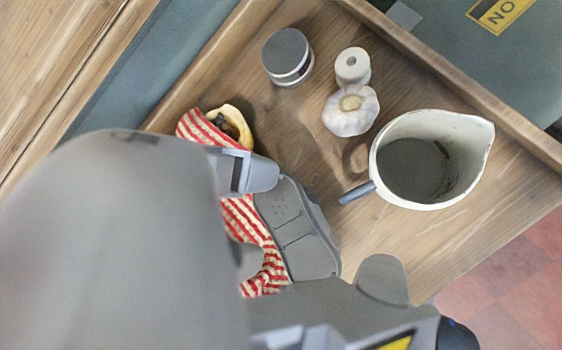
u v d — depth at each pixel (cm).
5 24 18.6
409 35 29.4
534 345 90.5
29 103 14.8
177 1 29.4
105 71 16.2
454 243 28.5
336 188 33.2
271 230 24.6
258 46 38.5
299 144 35.3
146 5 15.0
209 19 33.6
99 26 14.2
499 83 39.6
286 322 5.2
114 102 33.6
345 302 6.3
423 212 29.7
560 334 88.3
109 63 16.0
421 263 29.4
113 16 14.3
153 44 31.3
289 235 24.0
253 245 17.0
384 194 21.5
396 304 6.6
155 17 28.7
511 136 27.0
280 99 36.7
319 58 35.2
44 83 14.6
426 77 30.5
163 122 39.7
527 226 26.5
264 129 37.3
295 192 24.1
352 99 26.5
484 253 27.5
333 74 34.4
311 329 5.1
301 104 35.6
